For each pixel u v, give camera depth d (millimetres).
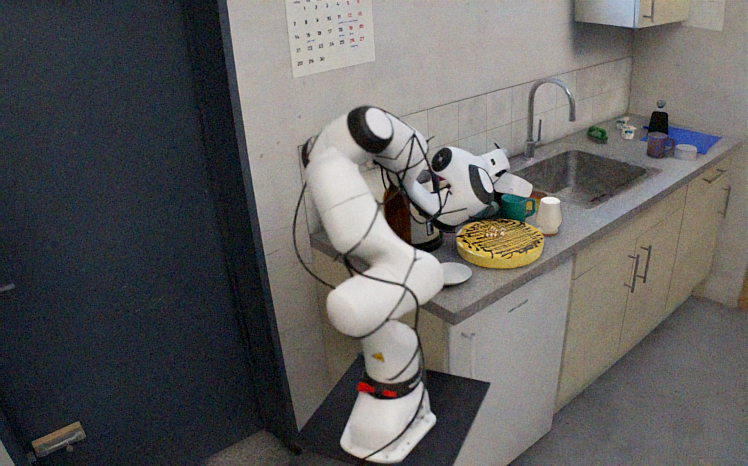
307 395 2156
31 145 1479
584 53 2594
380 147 1197
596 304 2110
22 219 1521
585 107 2716
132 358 1879
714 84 2600
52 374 1708
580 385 2266
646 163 2338
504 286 1596
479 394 1376
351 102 1865
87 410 1822
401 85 1973
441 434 1268
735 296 2864
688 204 2422
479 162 1556
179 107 1725
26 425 1692
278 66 1660
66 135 1534
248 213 1759
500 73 2269
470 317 1602
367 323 1109
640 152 2456
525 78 2377
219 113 1684
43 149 1504
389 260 1170
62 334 1696
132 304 1824
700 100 2683
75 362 1749
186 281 1927
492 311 1661
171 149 1752
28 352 1638
